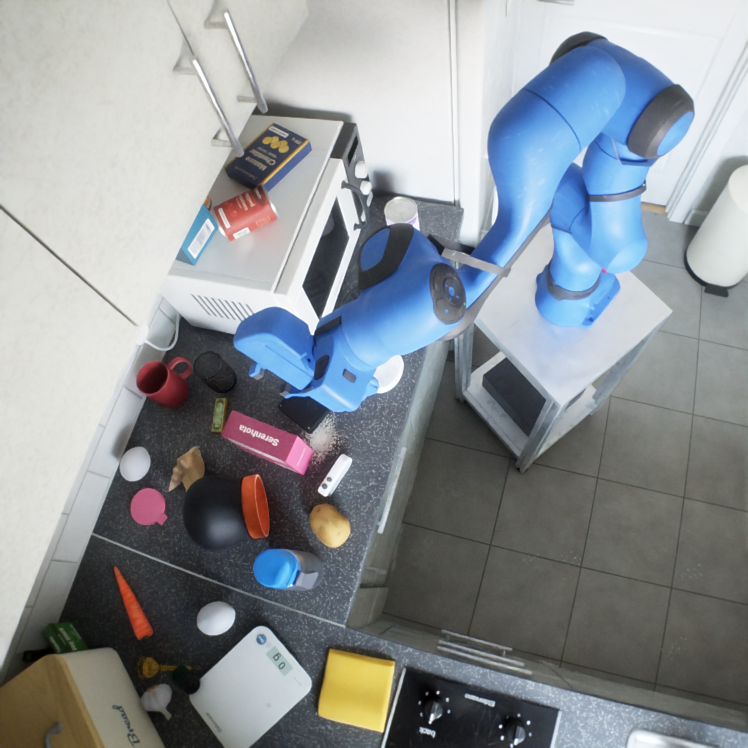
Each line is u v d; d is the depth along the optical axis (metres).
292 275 0.991
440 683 0.934
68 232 0.532
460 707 0.914
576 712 0.891
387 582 1.872
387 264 0.621
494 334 1.292
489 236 0.716
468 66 0.949
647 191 2.256
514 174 0.629
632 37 1.634
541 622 1.760
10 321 0.486
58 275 0.533
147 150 0.616
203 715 0.942
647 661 1.667
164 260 0.703
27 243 0.485
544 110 0.587
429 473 2.000
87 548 1.109
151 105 0.601
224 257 1.024
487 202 1.536
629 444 1.946
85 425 0.621
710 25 1.508
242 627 1.015
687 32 1.559
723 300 2.109
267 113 1.210
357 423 1.145
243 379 1.215
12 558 0.541
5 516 0.523
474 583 1.836
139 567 1.082
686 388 1.995
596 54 0.579
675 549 1.788
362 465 1.110
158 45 0.582
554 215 1.019
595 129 0.609
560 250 1.078
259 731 0.922
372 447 1.122
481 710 0.908
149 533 1.107
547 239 1.373
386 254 0.625
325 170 1.078
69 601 1.070
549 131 0.592
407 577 1.871
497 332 1.293
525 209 0.658
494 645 1.408
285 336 0.665
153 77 0.590
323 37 0.971
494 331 1.294
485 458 1.995
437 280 0.581
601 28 1.640
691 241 2.145
